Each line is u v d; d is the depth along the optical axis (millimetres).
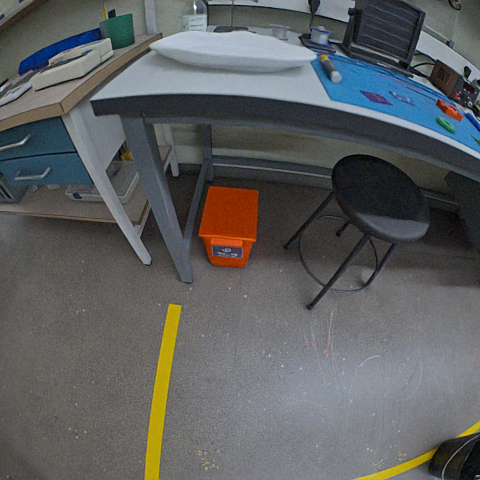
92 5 479
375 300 904
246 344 803
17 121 326
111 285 892
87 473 456
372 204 522
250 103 267
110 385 681
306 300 901
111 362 728
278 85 282
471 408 561
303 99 261
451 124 280
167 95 262
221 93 260
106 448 543
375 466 519
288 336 822
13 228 1012
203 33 363
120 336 785
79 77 381
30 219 1052
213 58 273
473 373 668
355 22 382
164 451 573
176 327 822
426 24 428
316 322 853
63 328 771
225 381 728
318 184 1226
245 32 355
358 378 731
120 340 777
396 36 370
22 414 522
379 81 352
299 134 988
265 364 765
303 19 568
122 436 583
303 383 728
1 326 715
